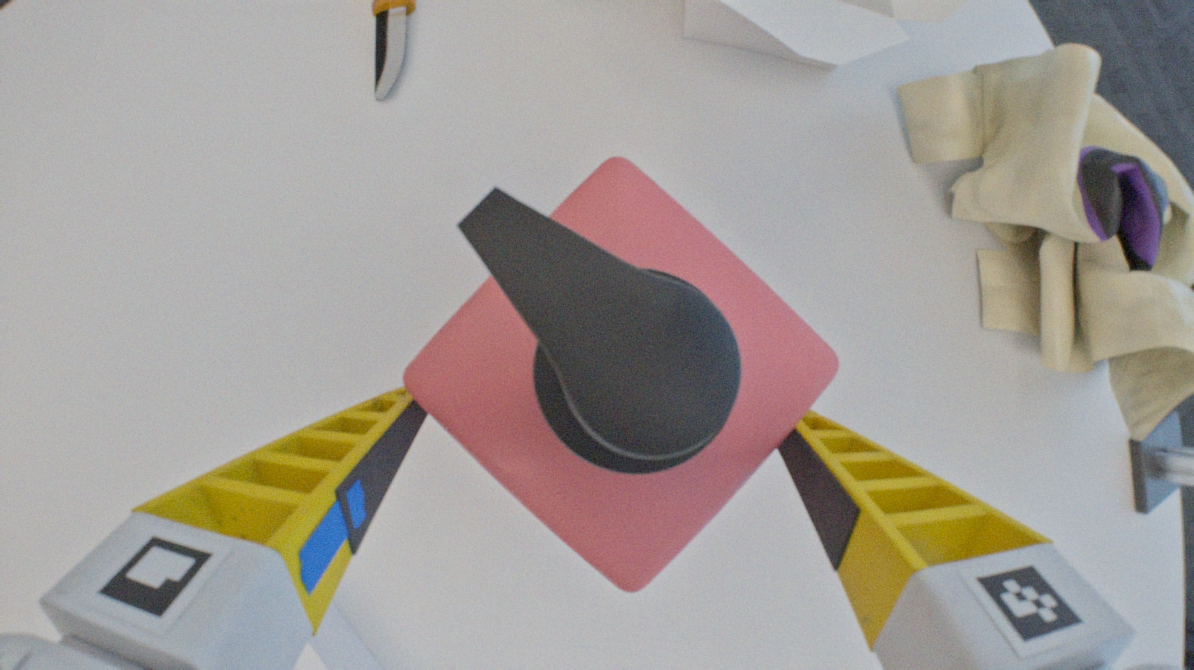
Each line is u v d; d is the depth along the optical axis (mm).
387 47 244
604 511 106
